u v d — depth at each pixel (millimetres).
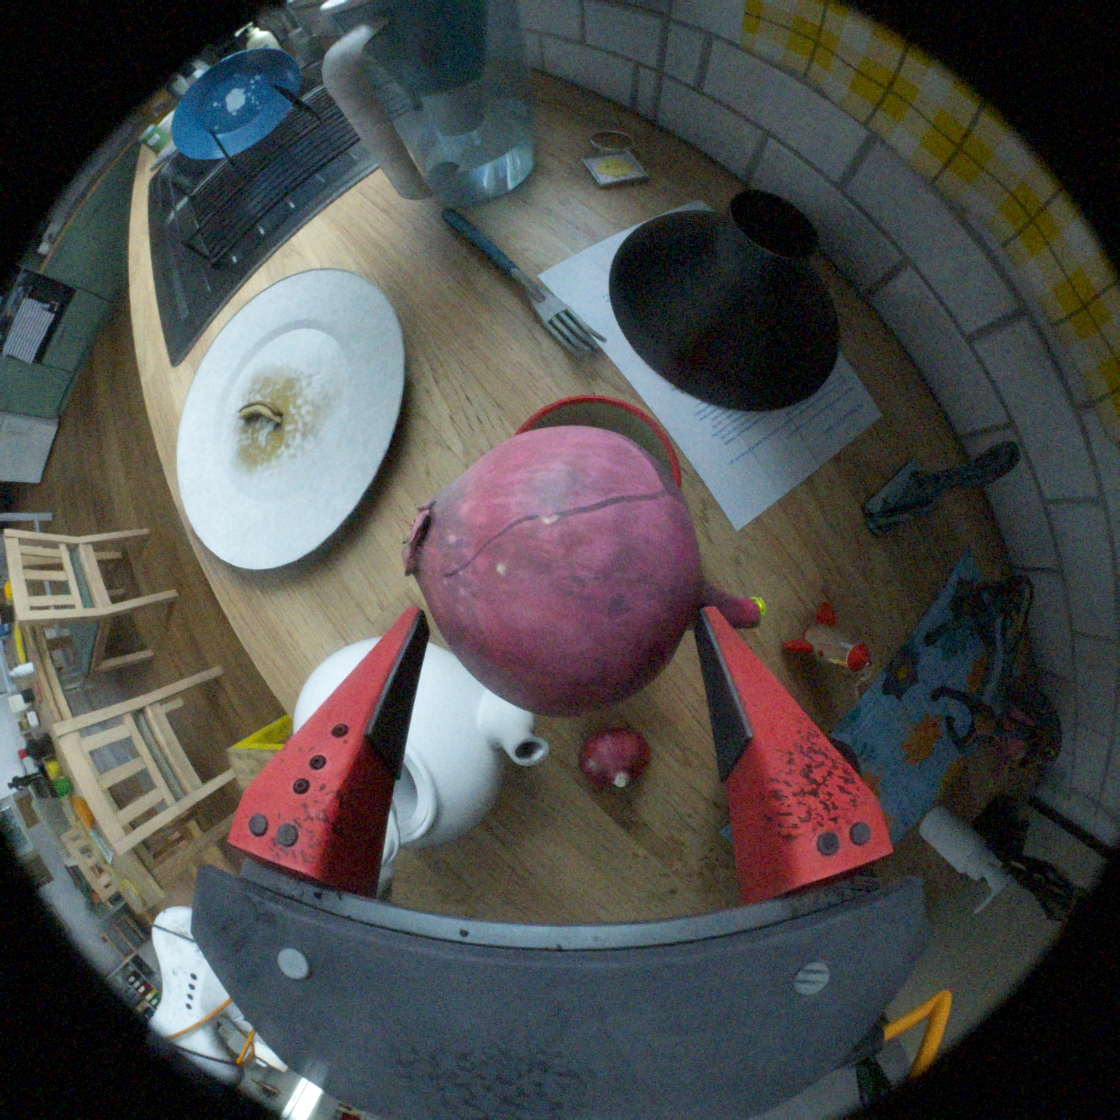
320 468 294
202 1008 101
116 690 1382
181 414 308
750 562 285
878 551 278
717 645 101
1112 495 102
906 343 255
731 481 282
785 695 83
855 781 61
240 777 516
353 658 217
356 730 76
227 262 303
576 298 282
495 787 223
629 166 268
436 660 234
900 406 271
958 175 66
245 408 285
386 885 490
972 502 269
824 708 286
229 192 279
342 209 289
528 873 306
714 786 294
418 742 197
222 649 1295
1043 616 231
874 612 280
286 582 306
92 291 970
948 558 273
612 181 269
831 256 258
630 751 260
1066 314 63
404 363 270
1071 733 196
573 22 158
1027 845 231
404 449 295
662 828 297
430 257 287
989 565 270
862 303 267
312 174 274
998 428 209
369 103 108
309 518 286
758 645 287
